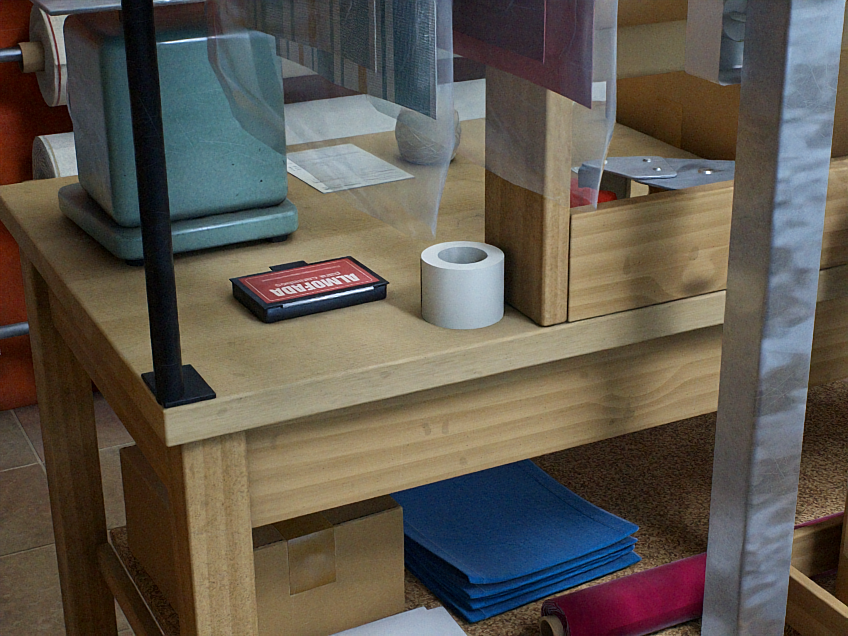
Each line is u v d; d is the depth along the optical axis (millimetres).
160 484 1473
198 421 1047
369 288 1205
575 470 1741
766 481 1120
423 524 1566
